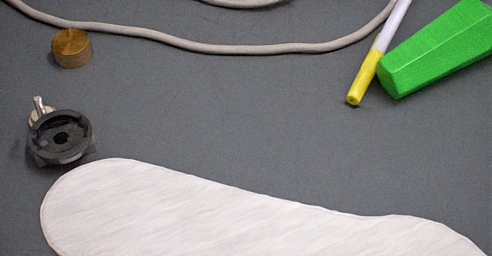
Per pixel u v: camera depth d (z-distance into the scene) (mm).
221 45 910
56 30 943
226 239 812
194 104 887
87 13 951
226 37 922
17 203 849
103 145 872
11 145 880
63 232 828
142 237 820
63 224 832
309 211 819
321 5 933
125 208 835
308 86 887
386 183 830
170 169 852
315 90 884
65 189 849
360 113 867
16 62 927
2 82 917
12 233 835
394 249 796
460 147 842
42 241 828
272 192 834
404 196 822
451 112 860
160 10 945
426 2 924
